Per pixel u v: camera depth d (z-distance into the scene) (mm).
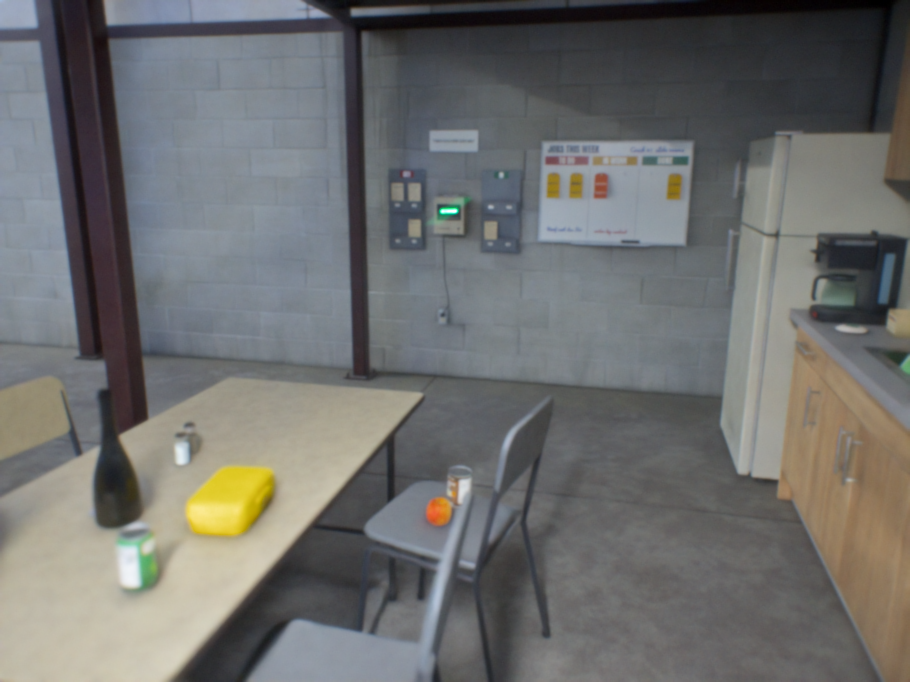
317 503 1678
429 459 3766
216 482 1616
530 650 2296
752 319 3384
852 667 2241
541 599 2334
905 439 1948
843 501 2423
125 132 5397
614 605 2533
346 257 5206
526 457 2022
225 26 5016
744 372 3504
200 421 2205
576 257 4811
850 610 2490
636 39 4418
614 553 2870
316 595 2579
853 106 4228
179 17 5270
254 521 1583
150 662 1147
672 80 4423
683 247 4633
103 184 2502
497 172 4798
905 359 2440
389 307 5217
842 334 2682
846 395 2458
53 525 1575
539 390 4931
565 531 3038
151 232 5543
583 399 4748
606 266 4778
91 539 1517
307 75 4963
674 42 4372
